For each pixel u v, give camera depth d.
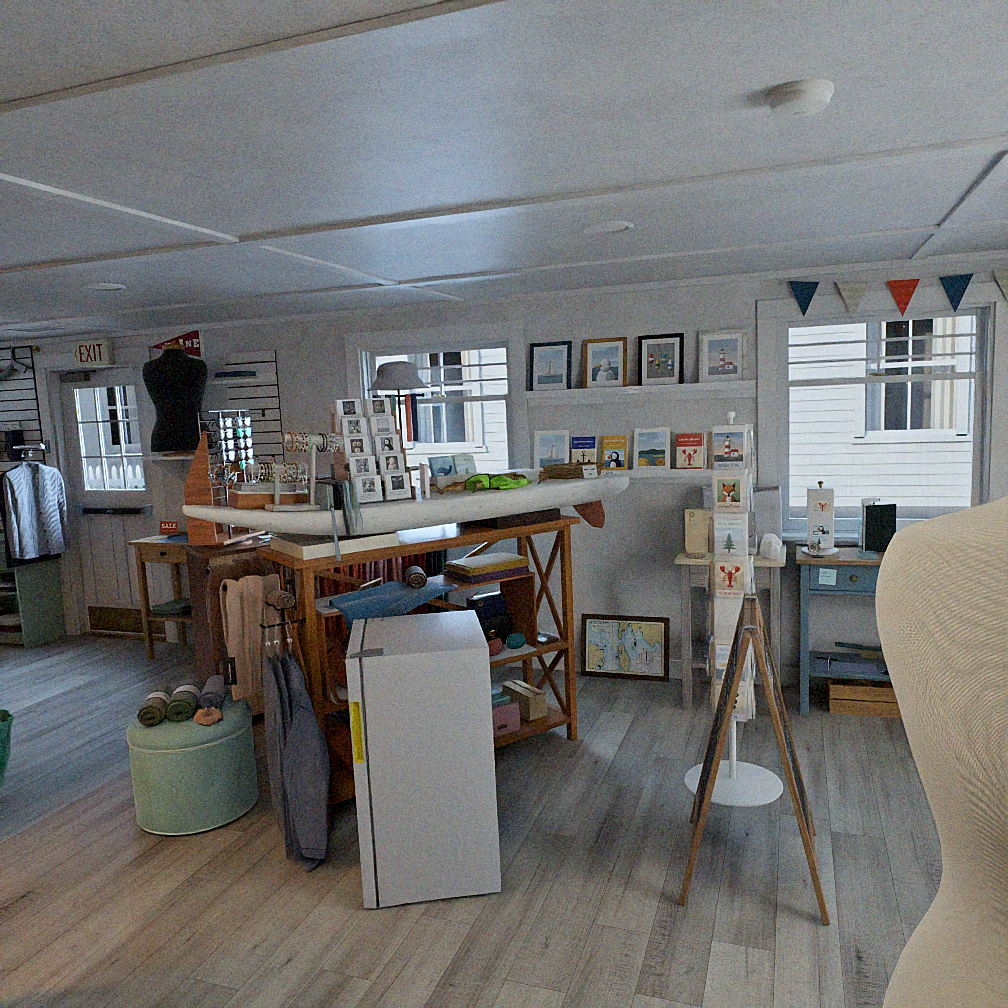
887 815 3.064
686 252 3.488
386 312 4.924
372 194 2.326
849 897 2.583
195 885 2.812
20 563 5.727
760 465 4.319
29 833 3.220
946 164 2.283
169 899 2.737
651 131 1.882
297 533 3.023
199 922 2.606
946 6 1.322
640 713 4.156
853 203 2.718
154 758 3.089
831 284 4.098
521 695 3.847
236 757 3.220
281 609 3.068
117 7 1.205
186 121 1.684
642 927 2.483
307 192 2.274
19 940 2.556
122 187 2.142
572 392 4.511
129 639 5.983
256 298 4.240
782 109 1.672
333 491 3.035
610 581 4.706
